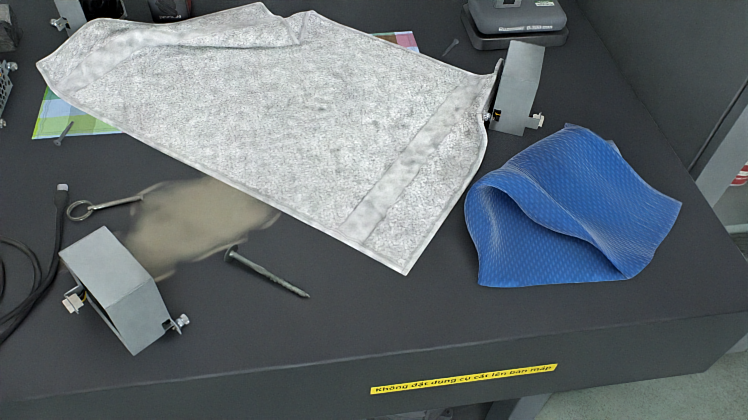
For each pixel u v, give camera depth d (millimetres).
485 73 783
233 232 597
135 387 495
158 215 607
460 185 647
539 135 711
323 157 665
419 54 795
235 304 546
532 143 701
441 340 532
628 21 931
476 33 809
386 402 606
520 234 609
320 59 778
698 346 619
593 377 642
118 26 769
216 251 582
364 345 525
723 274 592
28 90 721
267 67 762
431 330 538
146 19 827
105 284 462
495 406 1000
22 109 699
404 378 566
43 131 676
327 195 629
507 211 627
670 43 835
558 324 547
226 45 773
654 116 887
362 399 590
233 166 649
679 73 822
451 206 627
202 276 563
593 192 631
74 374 496
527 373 603
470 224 588
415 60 785
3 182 626
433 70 774
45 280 544
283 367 510
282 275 568
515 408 907
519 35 811
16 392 485
